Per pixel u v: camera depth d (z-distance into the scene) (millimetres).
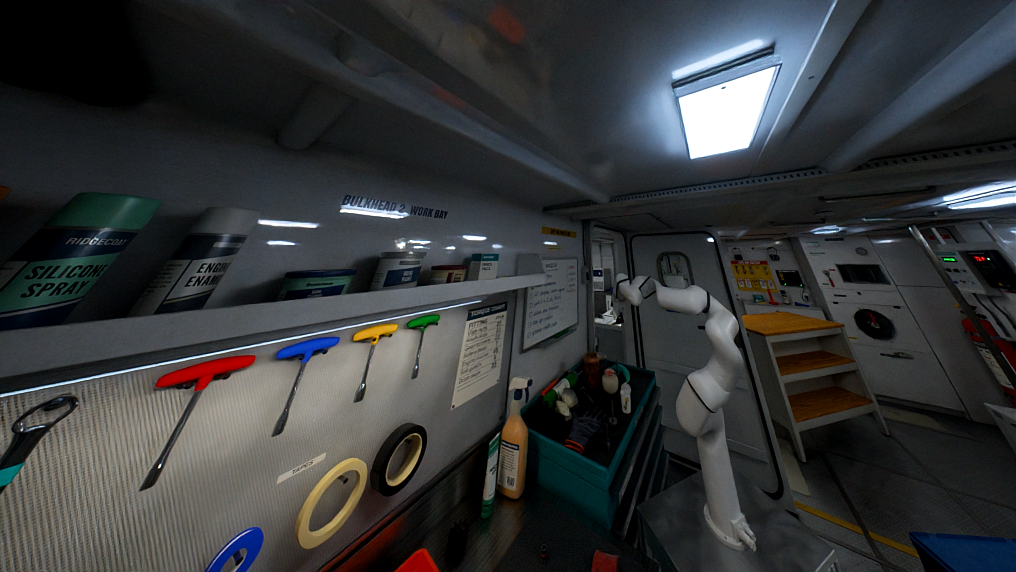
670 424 1874
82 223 302
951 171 823
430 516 620
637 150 661
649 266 2421
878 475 1687
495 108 470
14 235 318
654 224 2230
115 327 279
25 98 341
